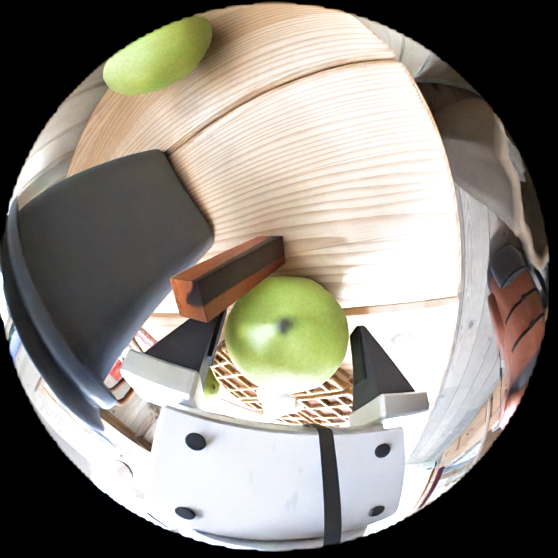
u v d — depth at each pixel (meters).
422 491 1.569
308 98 0.083
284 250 0.141
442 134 0.375
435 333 0.126
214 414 0.069
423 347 0.136
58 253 0.062
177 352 0.080
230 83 0.089
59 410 0.808
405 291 0.121
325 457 0.050
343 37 0.050
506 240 0.529
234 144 0.113
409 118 0.069
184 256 0.125
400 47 0.163
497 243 0.567
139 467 0.224
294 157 0.106
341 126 0.087
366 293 0.133
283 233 0.134
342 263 0.129
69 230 0.068
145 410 2.345
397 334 0.140
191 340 0.087
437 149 0.071
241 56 0.075
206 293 0.082
